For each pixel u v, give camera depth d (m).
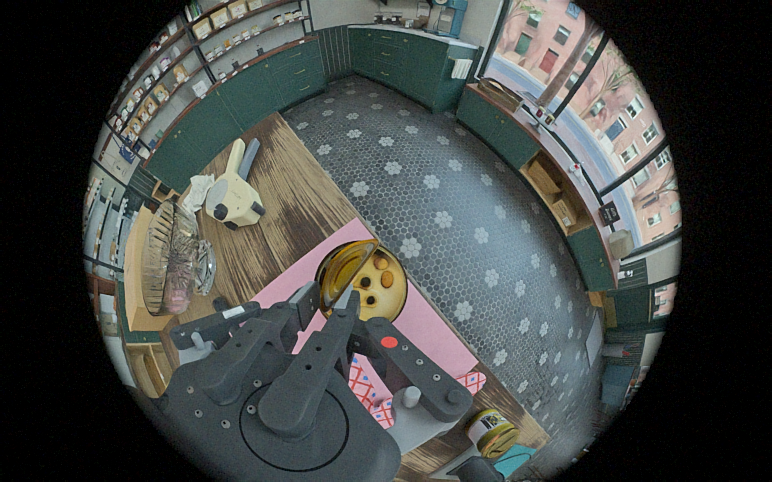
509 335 0.860
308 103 1.586
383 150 1.305
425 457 0.108
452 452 0.108
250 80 0.883
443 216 1.130
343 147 1.311
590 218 0.677
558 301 0.915
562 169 0.773
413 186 1.198
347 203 0.254
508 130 1.045
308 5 0.471
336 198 0.257
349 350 0.072
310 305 0.102
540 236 1.110
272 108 1.355
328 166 1.243
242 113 1.123
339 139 1.345
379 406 0.145
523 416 0.120
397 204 1.148
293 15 0.544
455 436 0.127
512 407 0.137
